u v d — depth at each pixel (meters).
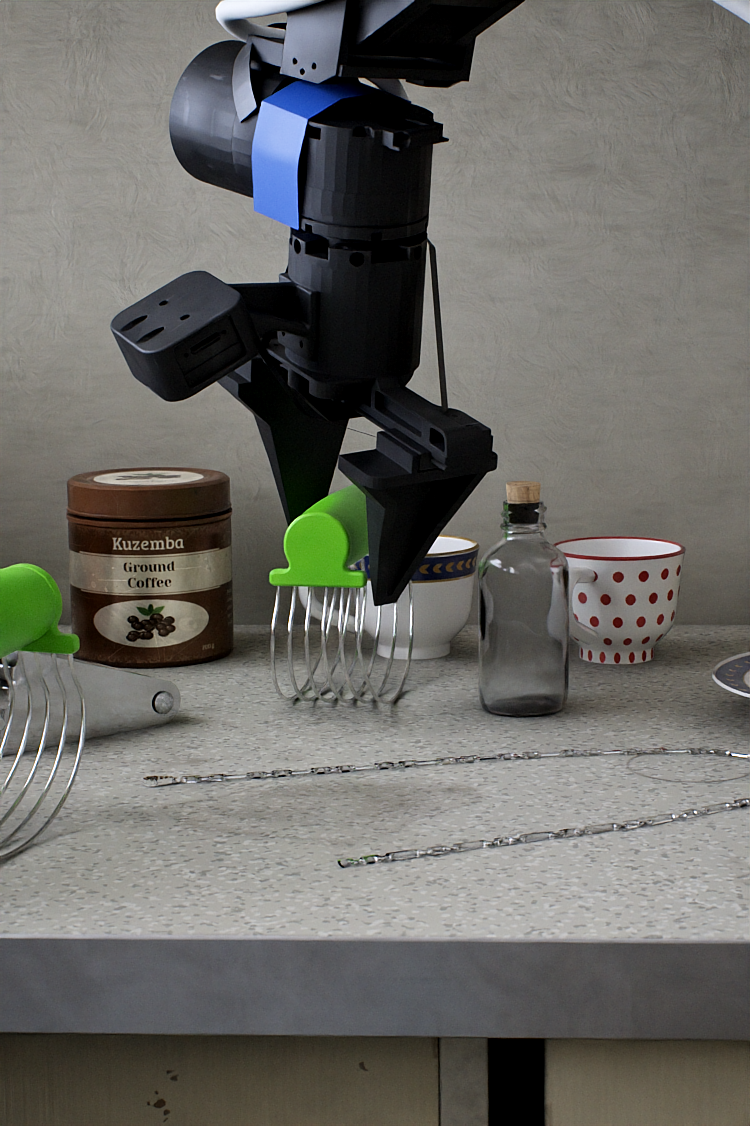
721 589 1.208
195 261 1.194
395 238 0.926
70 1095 0.762
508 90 1.170
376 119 0.920
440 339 0.948
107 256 1.196
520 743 0.957
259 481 1.211
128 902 0.750
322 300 0.936
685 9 1.159
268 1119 0.759
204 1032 0.719
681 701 1.030
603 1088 0.733
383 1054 0.753
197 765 0.926
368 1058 0.754
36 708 0.952
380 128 0.907
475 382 1.196
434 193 1.181
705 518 1.202
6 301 1.203
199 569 1.113
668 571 1.098
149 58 1.177
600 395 1.194
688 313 1.184
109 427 1.211
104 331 1.202
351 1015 0.716
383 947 0.711
